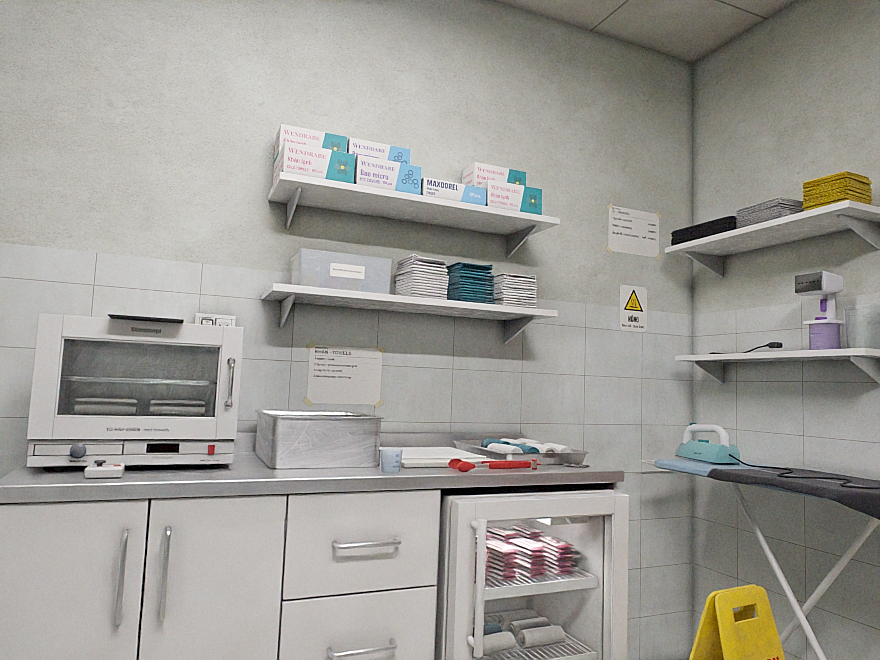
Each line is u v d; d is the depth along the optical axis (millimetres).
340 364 2180
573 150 2647
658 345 2761
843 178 2032
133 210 1950
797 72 2445
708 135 2843
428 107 2386
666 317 2790
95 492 1331
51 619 1293
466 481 1680
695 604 2722
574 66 2680
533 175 2557
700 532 2725
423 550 1629
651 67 2856
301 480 1506
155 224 1973
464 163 2432
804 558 2278
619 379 2662
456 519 1619
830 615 2176
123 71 1966
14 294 1809
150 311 1950
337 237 2208
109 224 1920
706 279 2794
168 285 1976
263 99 2136
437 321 2340
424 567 1626
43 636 1285
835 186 2047
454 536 1623
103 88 1940
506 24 2555
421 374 2300
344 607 1536
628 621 2595
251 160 2106
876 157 2141
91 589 1325
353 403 2189
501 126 2512
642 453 2684
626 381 2676
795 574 2306
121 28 1972
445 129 2409
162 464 1546
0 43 1838
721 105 2785
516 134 2538
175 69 2029
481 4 2513
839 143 2267
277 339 2100
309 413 1925
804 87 2413
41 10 1886
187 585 1399
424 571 1626
